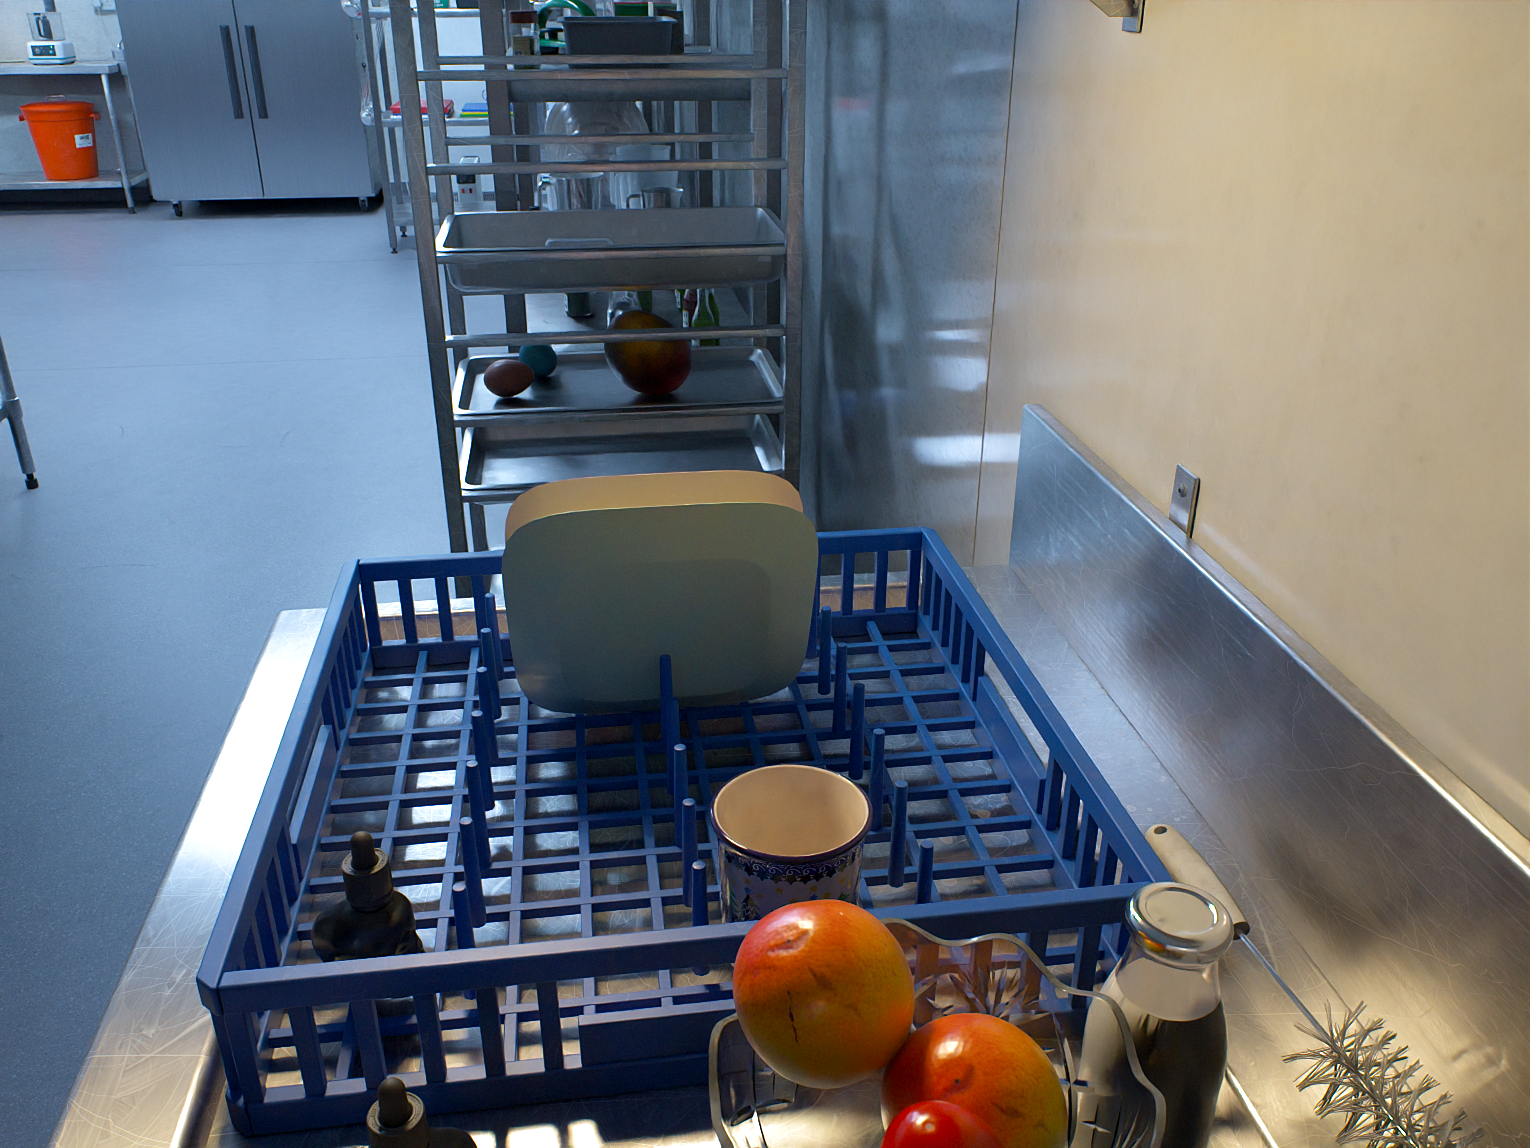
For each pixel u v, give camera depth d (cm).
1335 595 72.3
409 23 163.5
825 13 200.4
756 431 227.9
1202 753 84.9
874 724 97.6
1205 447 86.4
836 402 210.7
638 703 96.6
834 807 74.0
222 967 61.7
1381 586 68.0
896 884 80.0
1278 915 76.5
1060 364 111.6
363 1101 64.7
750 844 75.3
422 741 98.1
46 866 222.3
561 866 82.5
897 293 166.5
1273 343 77.1
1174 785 88.8
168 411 453.1
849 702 101.0
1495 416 58.7
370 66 666.9
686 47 320.2
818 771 74.2
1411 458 64.9
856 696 88.0
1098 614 101.0
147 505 373.1
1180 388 89.5
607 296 307.6
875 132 172.9
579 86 225.3
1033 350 118.0
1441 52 60.8
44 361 510.8
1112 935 74.3
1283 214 75.2
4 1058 182.9
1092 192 102.4
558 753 93.9
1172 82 87.8
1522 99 55.8
